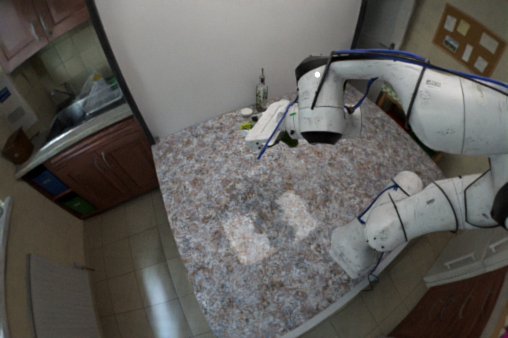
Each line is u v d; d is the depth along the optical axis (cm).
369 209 50.2
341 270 61.7
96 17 41.3
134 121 101.0
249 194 81.6
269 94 116.6
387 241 33.3
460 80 13.3
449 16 69.2
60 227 103.6
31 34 43.7
